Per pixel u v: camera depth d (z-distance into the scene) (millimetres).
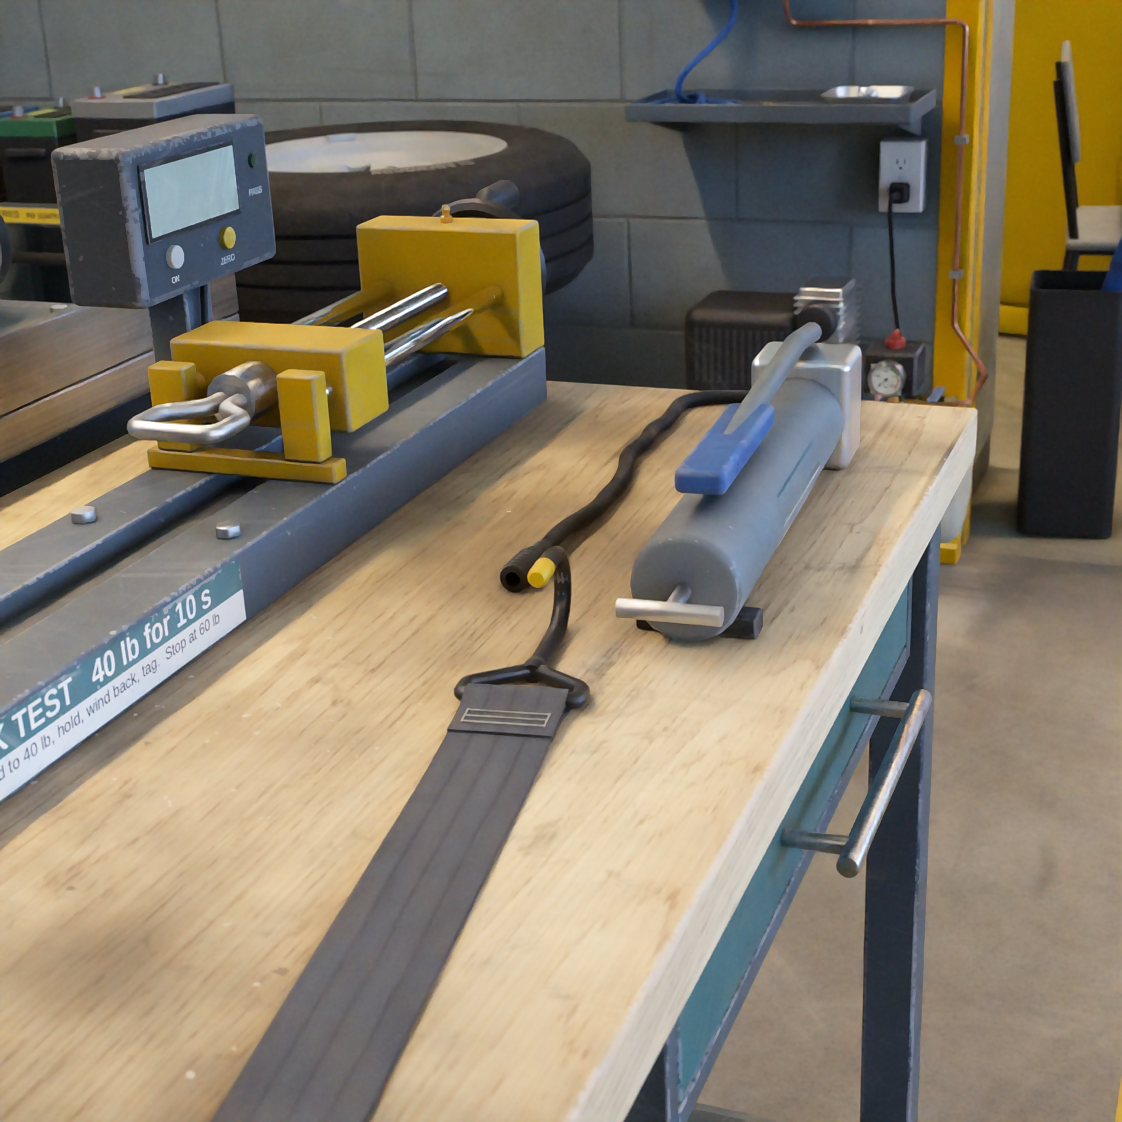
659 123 2860
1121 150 4248
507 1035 569
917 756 1253
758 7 2889
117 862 682
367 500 1011
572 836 686
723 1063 1839
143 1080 556
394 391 1199
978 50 2786
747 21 2904
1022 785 2362
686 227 3070
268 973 608
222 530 899
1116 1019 1880
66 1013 591
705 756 743
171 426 923
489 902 644
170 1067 561
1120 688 2622
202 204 1080
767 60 2915
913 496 1035
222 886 662
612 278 3155
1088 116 4268
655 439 1160
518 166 2604
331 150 2980
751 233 3031
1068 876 2147
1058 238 4403
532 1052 561
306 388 958
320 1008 584
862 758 2452
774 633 859
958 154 2836
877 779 936
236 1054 566
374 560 975
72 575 888
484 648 857
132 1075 558
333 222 2494
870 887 1306
